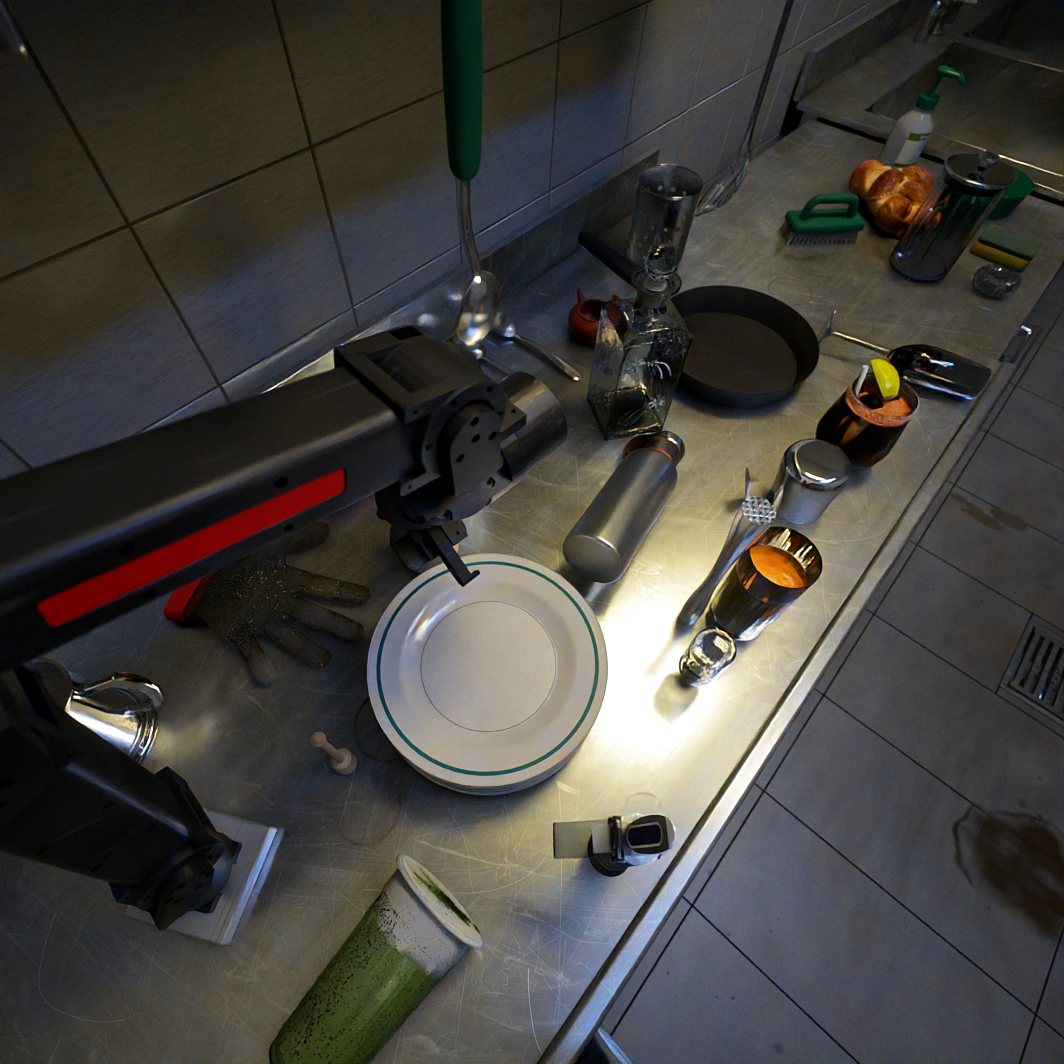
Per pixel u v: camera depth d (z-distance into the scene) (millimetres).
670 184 1003
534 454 390
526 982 489
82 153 478
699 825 549
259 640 650
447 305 881
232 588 685
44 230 488
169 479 227
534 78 786
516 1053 464
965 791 1377
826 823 1337
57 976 488
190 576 245
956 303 1023
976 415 838
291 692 619
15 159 450
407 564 481
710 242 1081
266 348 717
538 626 601
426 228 797
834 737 1442
